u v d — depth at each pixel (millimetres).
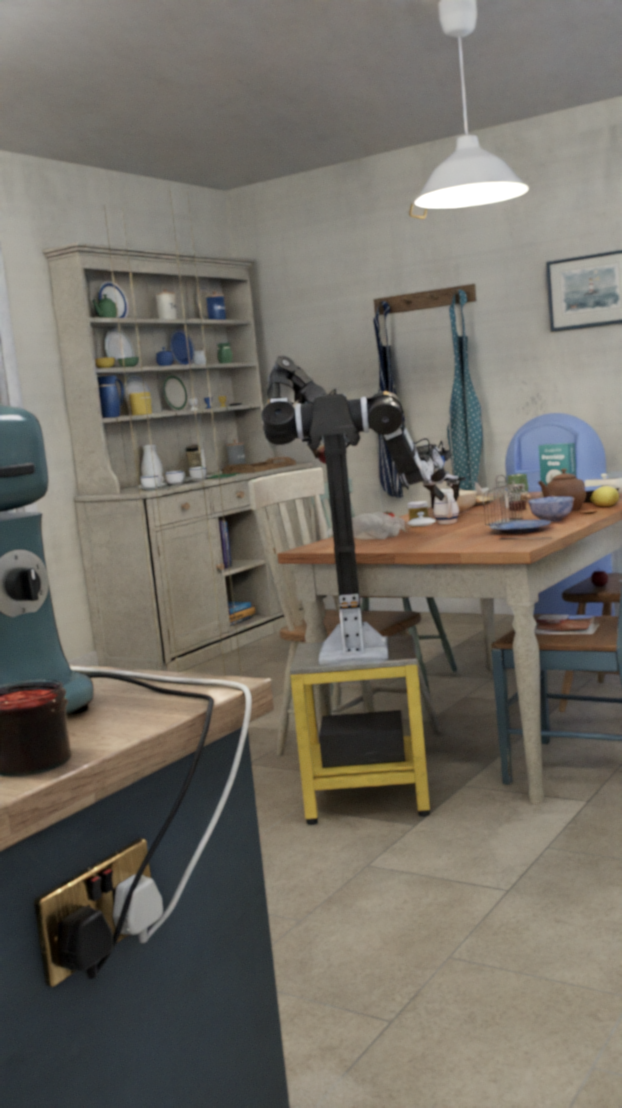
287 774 3580
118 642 5225
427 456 3269
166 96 4259
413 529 3648
